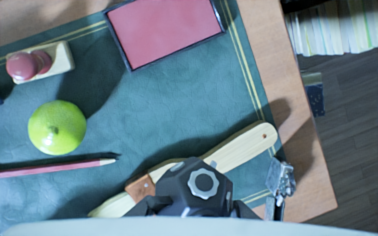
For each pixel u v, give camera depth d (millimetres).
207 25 391
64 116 348
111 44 392
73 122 352
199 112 419
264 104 428
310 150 448
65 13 380
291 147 444
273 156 439
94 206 422
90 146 409
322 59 1396
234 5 402
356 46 840
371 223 1563
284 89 429
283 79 426
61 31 382
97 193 420
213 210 206
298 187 455
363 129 1475
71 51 387
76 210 420
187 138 423
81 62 391
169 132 418
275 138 419
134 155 418
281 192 402
